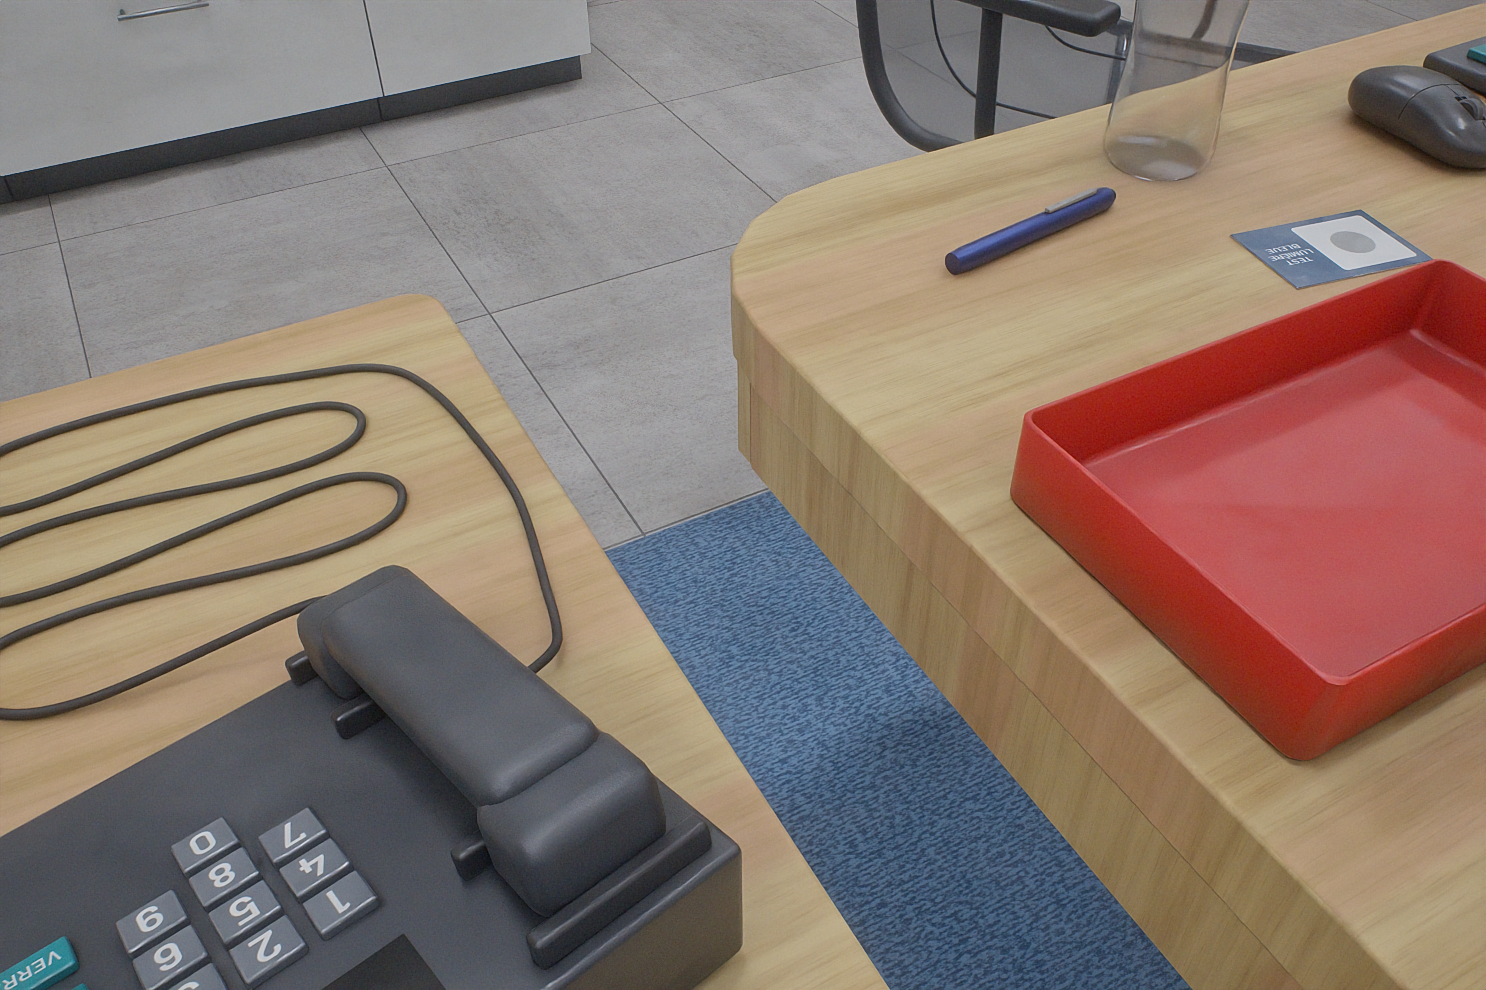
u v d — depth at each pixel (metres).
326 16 2.273
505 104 2.573
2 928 0.350
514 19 2.449
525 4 2.442
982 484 0.533
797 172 2.334
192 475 0.541
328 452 0.546
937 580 0.541
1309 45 2.785
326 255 2.113
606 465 1.685
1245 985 0.485
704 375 1.842
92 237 2.165
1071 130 0.795
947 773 1.300
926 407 0.574
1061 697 0.481
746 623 1.463
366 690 0.374
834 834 1.245
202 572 0.495
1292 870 0.392
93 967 0.331
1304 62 0.876
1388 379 0.584
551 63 2.617
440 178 2.325
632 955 0.319
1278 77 0.856
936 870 1.214
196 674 0.455
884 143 2.425
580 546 0.505
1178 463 0.538
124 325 1.954
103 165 2.304
